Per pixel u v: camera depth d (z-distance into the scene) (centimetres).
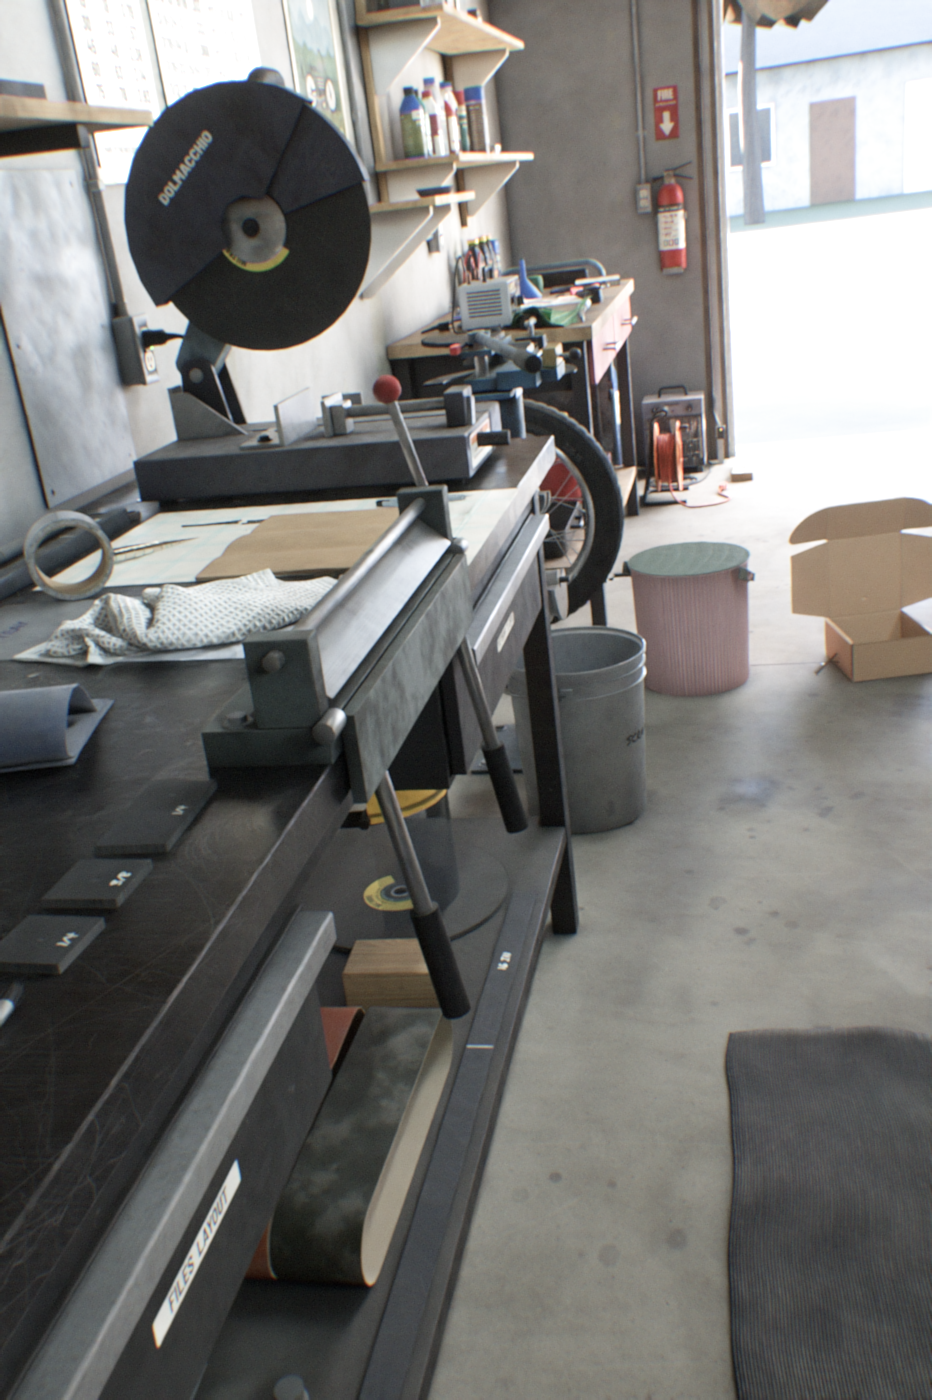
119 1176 72.5
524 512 207.0
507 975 191.5
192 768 101.4
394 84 407.2
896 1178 176.4
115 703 117.6
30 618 147.5
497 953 197.3
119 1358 71.8
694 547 353.2
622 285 485.1
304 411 200.5
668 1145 187.7
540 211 590.2
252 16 289.4
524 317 376.5
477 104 426.2
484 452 196.0
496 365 289.1
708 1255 168.6
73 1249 67.8
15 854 90.8
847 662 341.0
